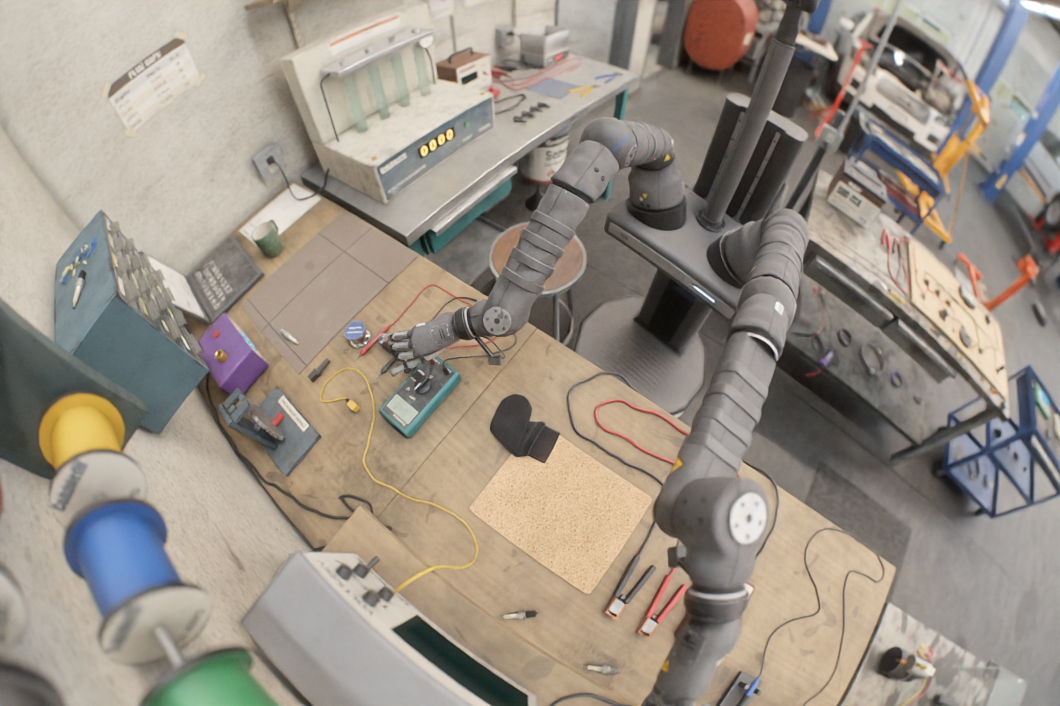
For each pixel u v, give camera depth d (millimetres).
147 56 504
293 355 899
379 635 276
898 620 594
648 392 1559
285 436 791
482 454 799
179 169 829
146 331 387
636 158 639
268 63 872
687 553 326
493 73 1606
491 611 651
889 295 1081
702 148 2842
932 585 1218
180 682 101
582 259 1354
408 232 1093
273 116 1024
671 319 1537
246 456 774
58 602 99
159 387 442
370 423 825
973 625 987
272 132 1062
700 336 1979
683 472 389
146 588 126
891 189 2069
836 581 636
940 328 1004
